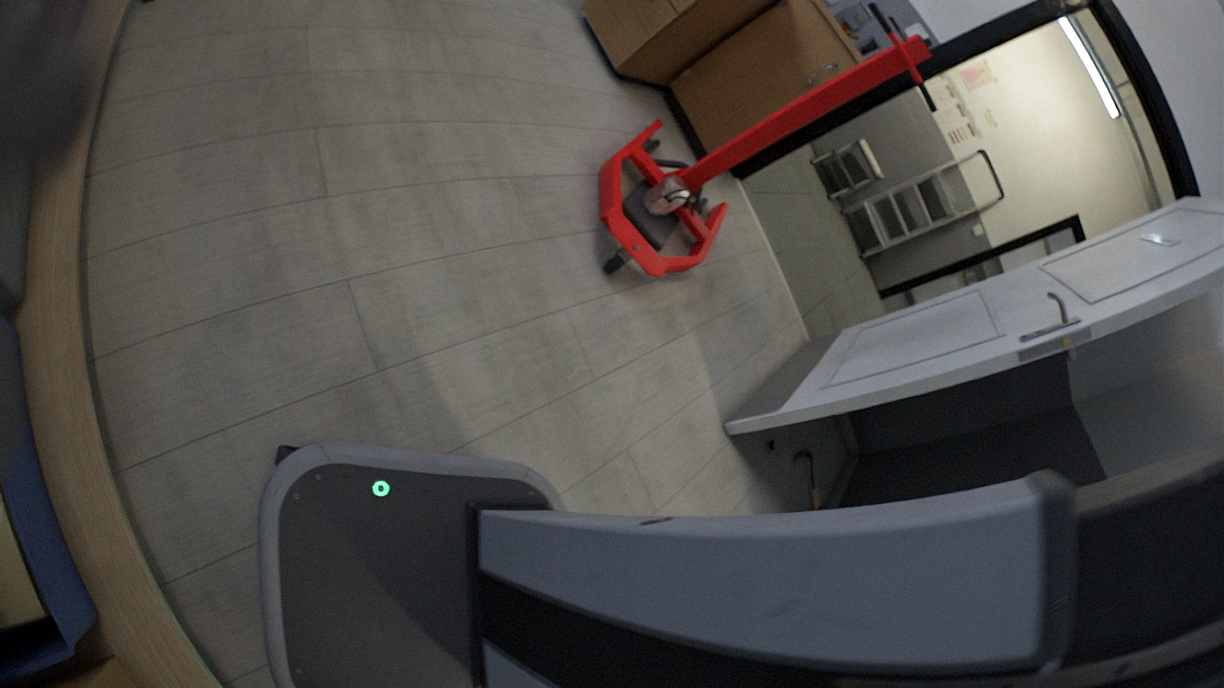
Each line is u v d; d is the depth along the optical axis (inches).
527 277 38.77
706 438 49.14
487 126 40.48
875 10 28.10
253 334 21.38
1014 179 96.04
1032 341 26.88
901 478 60.69
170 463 15.02
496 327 35.08
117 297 14.00
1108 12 21.62
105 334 12.98
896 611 5.79
